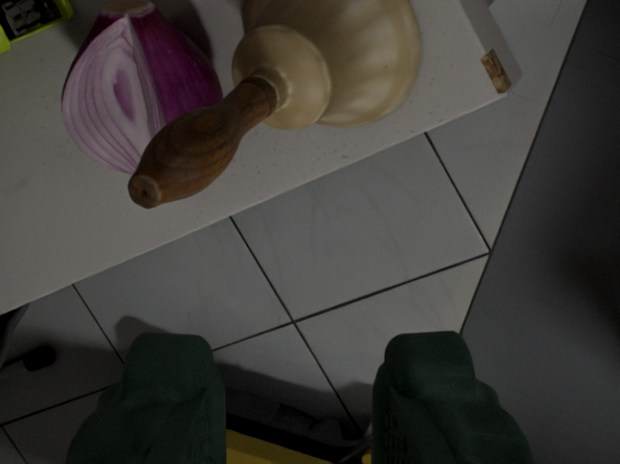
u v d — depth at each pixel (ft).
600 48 1.750
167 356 0.757
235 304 5.440
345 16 1.690
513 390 2.075
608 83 1.768
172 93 1.750
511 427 0.734
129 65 1.803
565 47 4.299
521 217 1.922
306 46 1.631
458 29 1.725
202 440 0.756
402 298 5.059
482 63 1.733
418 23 1.745
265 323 5.419
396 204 4.869
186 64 1.774
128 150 1.869
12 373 6.135
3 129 2.154
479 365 2.080
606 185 1.840
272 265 5.258
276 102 1.612
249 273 5.329
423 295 5.010
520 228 1.931
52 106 2.086
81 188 2.142
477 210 4.732
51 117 2.098
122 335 5.811
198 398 0.755
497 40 1.766
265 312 5.391
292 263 5.210
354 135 1.870
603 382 1.996
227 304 5.459
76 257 2.220
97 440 0.718
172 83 1.753
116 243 2.166
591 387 2.009
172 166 1.404
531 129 4.490
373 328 5.189
